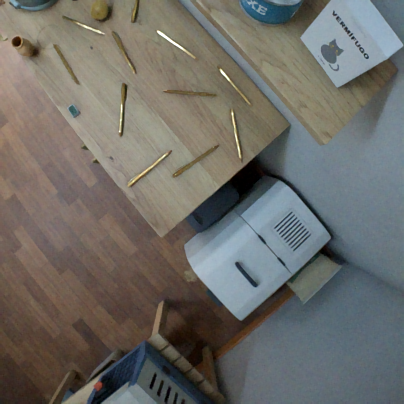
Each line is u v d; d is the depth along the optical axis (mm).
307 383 869
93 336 1404
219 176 762
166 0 824
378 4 315
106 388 885
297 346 1069
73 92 776
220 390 1125
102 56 793
